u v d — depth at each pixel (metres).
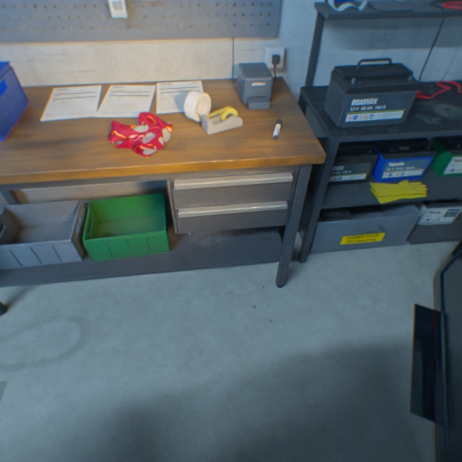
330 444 1.327
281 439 1.336
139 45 1.444
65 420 1.368
